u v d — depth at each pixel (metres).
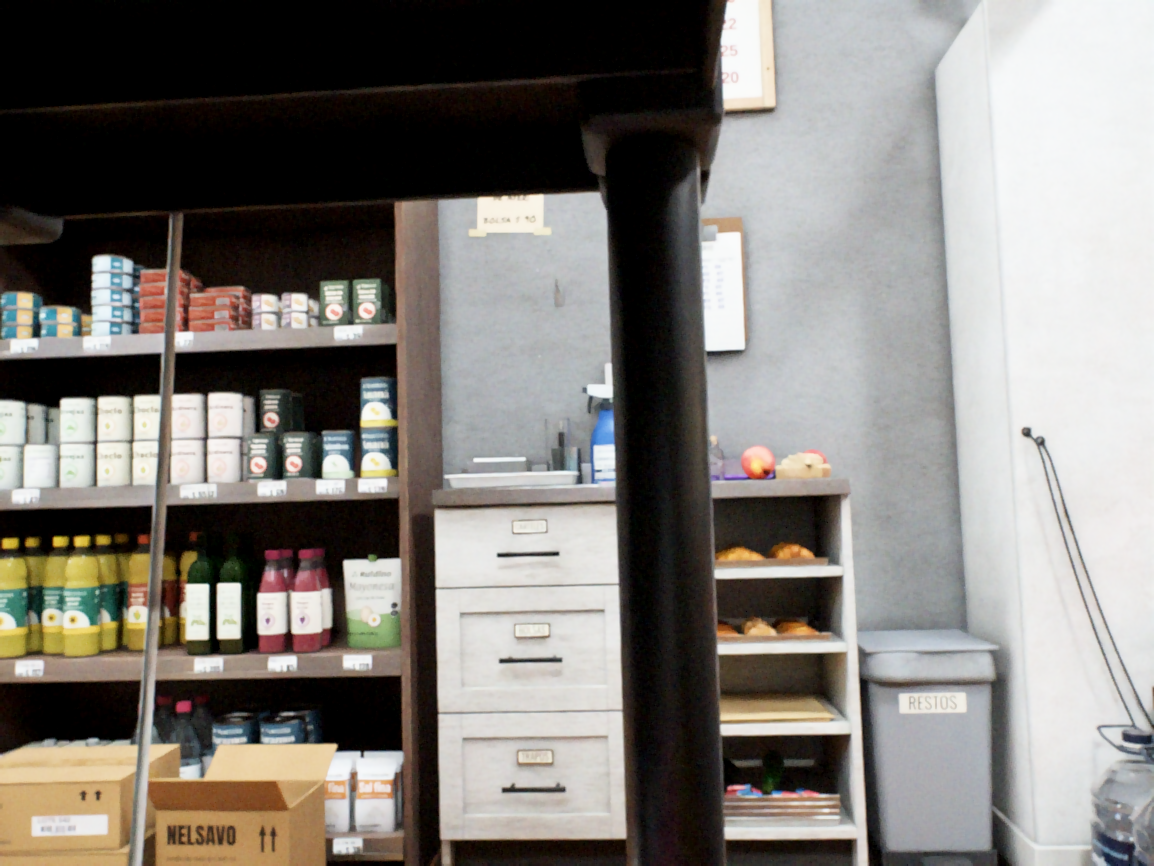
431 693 2.234
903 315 2.397
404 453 2.078
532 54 0.356
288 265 2.496
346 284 2.138
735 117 2.462
